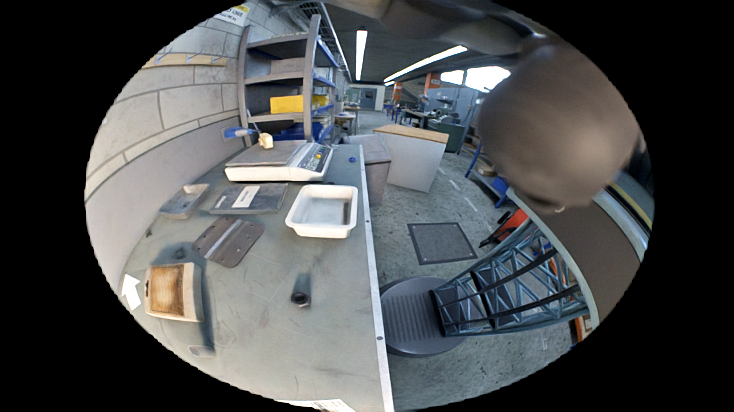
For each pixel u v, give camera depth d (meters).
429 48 2.101
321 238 0.371
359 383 0.097
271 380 0.072
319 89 2.501
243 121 0.807
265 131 1.137
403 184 2.158
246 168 0.499
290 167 0.512
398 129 1.962
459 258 1.266
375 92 10.030
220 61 0.380
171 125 0.343
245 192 0.468
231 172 0.500
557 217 0.112
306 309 0.224
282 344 0.153
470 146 3.593
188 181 0.493
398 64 4.023
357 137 1.310
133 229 0.217
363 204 0.488
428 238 1.456
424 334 0.535
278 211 0.428
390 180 2.190
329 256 0.332
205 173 0.592
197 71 0.310
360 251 0.349
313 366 0.123
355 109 3.522
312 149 0.674
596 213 0.069
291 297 0.227
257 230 0.359
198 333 0.113
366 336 0.189
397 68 4.707
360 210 0.465
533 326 0.181
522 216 0.961
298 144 0.660
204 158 0.572
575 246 0.085
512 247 0.367
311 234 0.360
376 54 3.019
